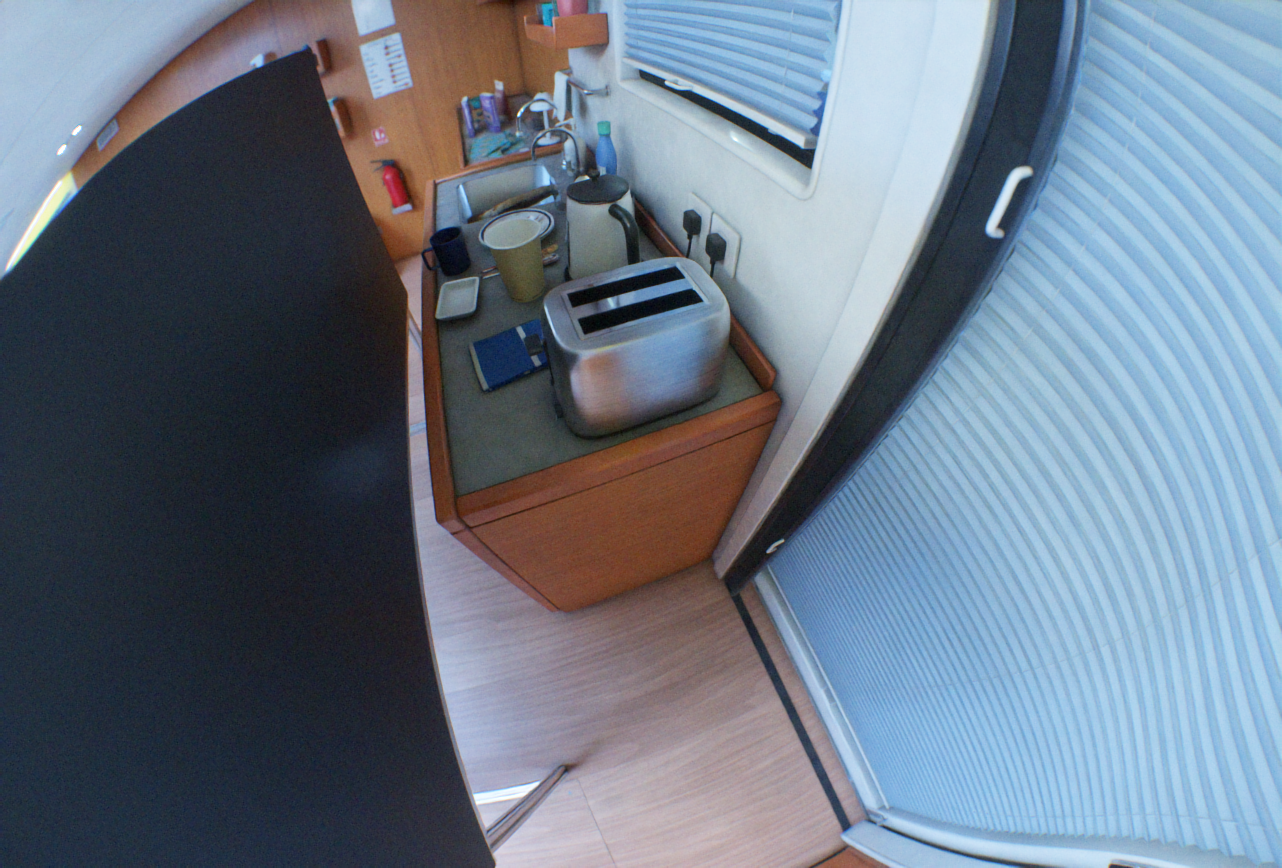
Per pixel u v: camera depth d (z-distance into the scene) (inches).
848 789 34.40
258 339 14.81
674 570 52.68
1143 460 8.08
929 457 21.08
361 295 29.50
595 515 28.48
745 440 28.19
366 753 11.61
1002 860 8.48
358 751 11.23
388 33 60.40
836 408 21.49
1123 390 8.85
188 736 4.09
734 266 26.55
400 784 12.29
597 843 32.68
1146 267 6.62
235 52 43.23
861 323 16.90
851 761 34.75
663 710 43.34
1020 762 12.77
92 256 4.54
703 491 32.77
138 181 6.31
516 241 32.56
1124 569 8.68
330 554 16.25
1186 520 5.33
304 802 6.70
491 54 73.69
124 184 5.53
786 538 31.84
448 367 29.52
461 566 54.96
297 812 6.05
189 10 17.43
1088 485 11.13
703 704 43.55
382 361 31.19
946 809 19.18
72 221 3.17
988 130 8.58
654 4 23.08
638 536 35.56
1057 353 11.88
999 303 14.31
